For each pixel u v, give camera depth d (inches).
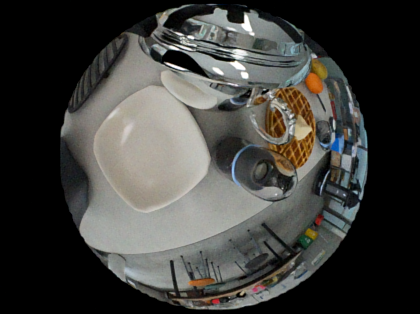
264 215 52.49
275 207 53.93
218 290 62.71
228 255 53.51
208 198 6.99
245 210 8.09
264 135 2.85
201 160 5.21
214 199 7.12
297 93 6.83
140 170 5.27
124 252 5.88
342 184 121.21
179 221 6.77
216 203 7.22
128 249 5.98
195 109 5.79
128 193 4.65
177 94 2.29
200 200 6.87
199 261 48.51
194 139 5.12
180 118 4.87
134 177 5.15
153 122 5.04
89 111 3.67
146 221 6.12
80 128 3.55
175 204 6.47
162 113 4.89
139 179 5.28
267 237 60.39
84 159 4.07
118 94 4.29
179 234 6.98
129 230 5.83
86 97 2.83
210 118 6.10
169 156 5.60
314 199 74.27
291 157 7.88
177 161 5.71
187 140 5.31
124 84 4.26
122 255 34.14
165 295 44.97
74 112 2.81
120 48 2.67
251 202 8.08
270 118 6.52
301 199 63.07
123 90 4.34
